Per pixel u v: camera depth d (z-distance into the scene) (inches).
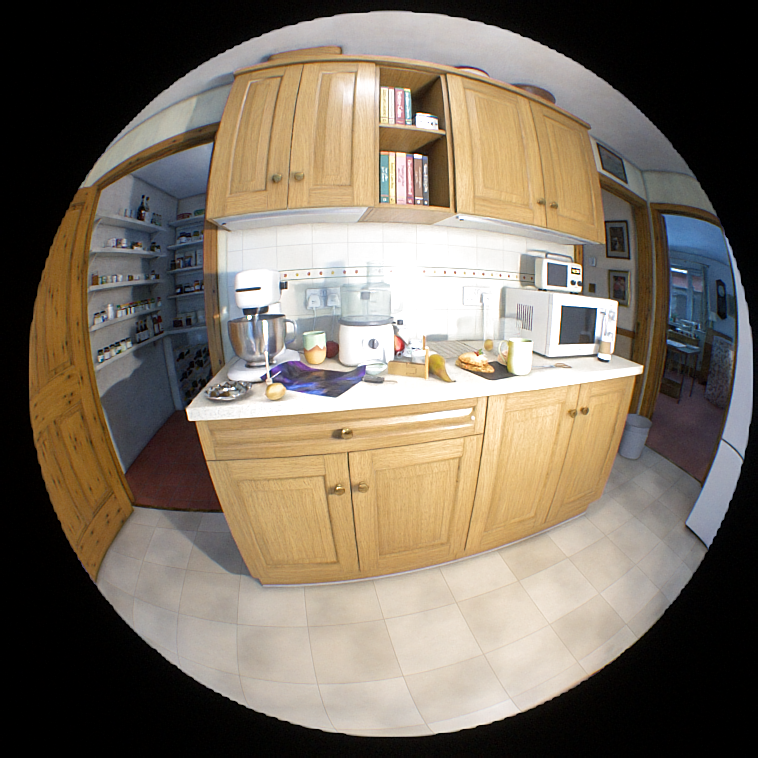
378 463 37.33
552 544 50.98
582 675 16.50
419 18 17.34
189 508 59.50
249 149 31.62
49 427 25.74
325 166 35.11
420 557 44.34
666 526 43.83
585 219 46.00
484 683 24.02
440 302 57.11
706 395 107.96
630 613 26.34
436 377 38.59
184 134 34.92
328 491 36.92
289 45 24.63
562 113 37.77
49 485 19.29
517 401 39.67
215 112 35.63
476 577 46.22
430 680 26.29
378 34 25.19
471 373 40.13
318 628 35.90
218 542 51.37
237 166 32.15
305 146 33.45
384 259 52.62
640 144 41.10
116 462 51.61
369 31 23.75
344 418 34.70
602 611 30.79
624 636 20.90
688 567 25.37
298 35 21.01
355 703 21.54
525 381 37.41
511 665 26.47
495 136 38.19
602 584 37.08
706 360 126.88
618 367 42.74
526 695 18.22
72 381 36.33
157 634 21.85
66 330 33.49
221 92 33.65
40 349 22.95
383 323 41.77
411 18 17.61
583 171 42.94
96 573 24.53
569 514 55.83
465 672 27.03
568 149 41.02
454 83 33.67
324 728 12.94
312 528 38.13
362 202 37.75
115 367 68.66
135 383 81.58
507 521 46.81
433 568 49.28
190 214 103.88
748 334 20.34
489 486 42.91
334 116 32.75
